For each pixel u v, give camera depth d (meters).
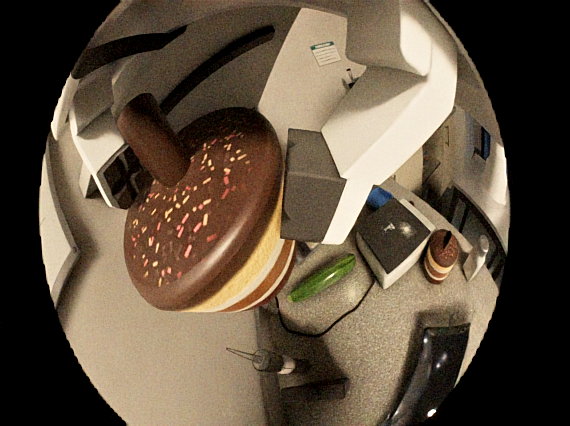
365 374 0.151
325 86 0.820
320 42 0.663
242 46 0.093
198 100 0.171
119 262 0.092
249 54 0.130
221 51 0.090
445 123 0.487
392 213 0.282
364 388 0.129
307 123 0.926
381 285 0.248
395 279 0.230
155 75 0.058
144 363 0.059
